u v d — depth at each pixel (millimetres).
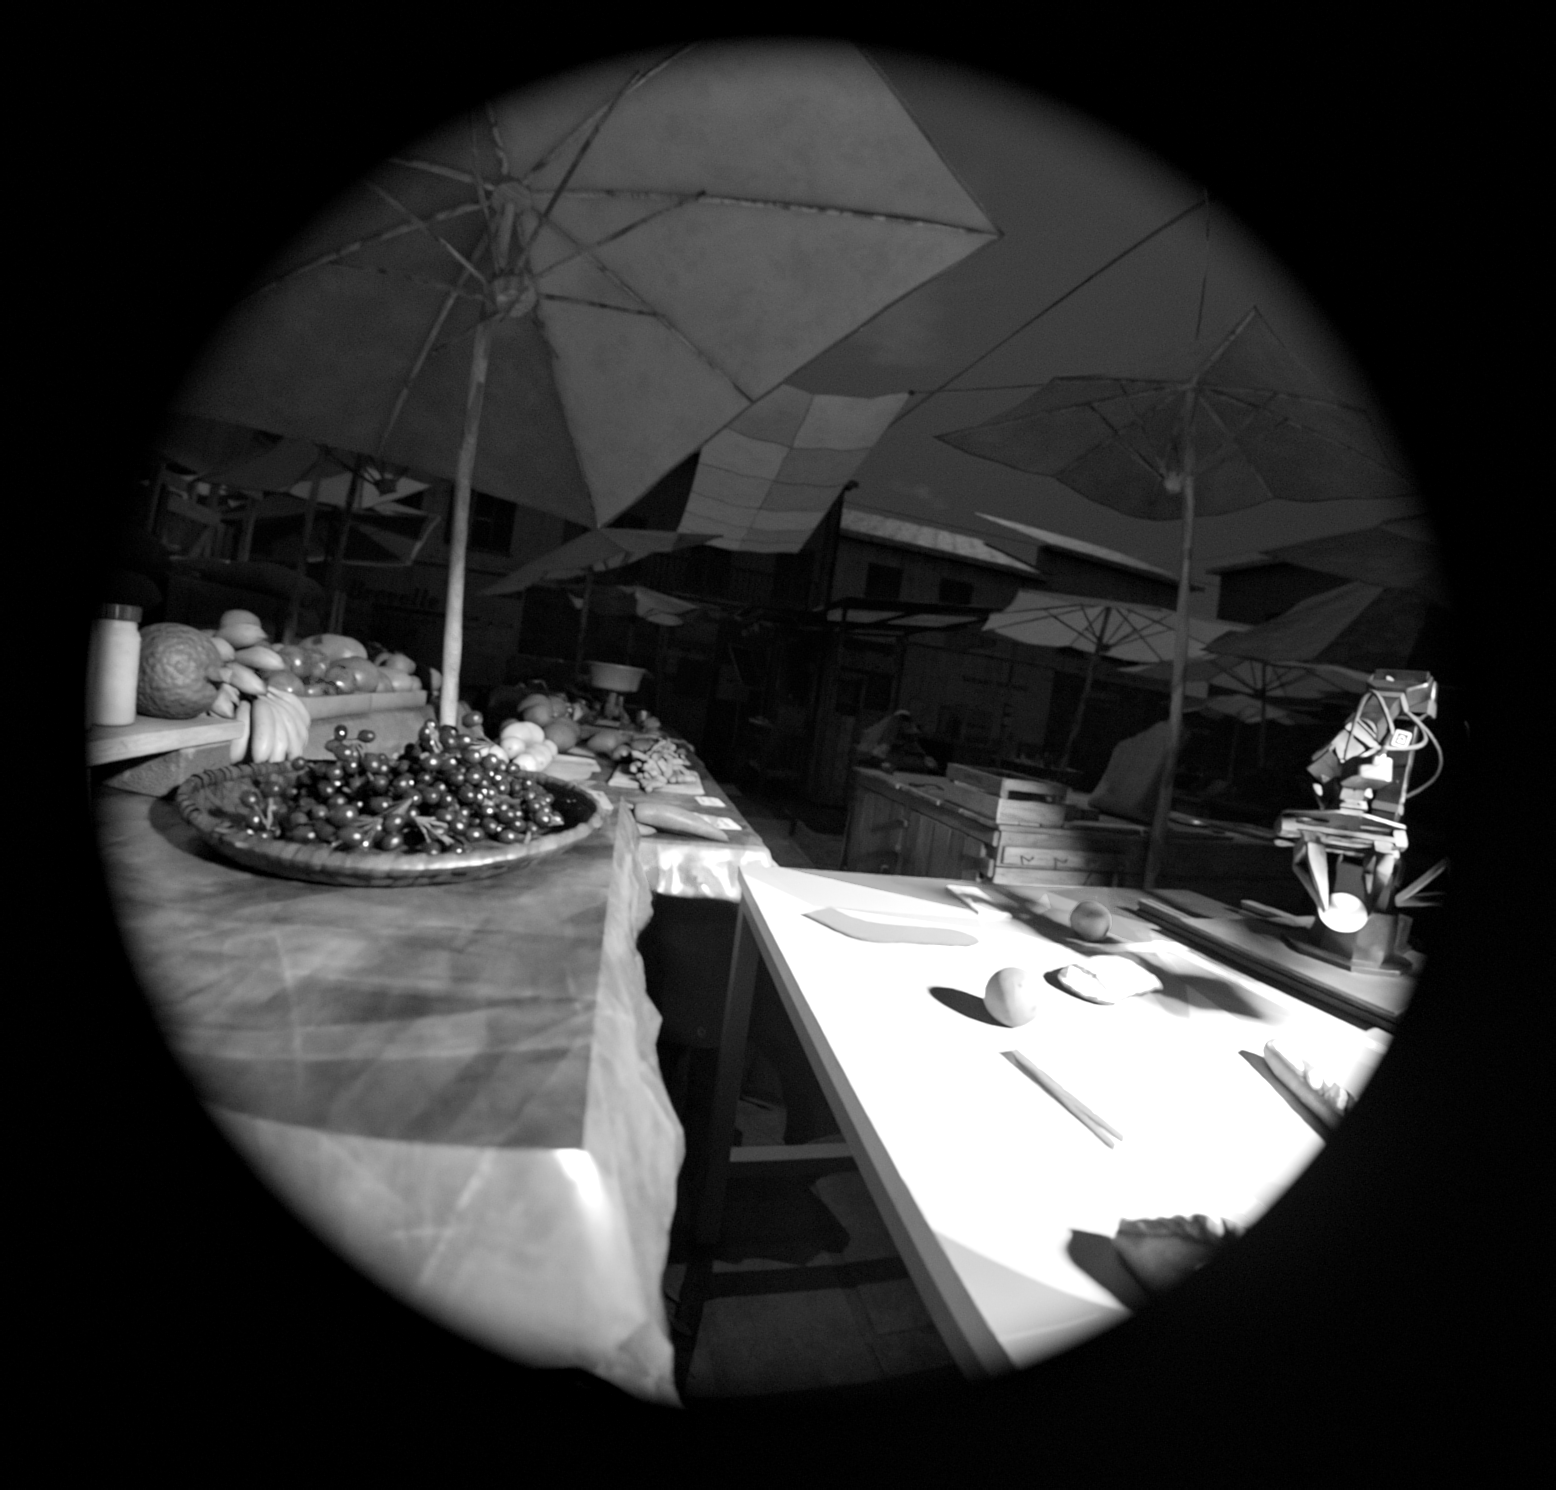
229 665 743
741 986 1032
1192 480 2197
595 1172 235
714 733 9114
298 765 593
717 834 1384
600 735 2602
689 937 1299
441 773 768
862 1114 445
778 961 732
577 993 368
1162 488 2894
